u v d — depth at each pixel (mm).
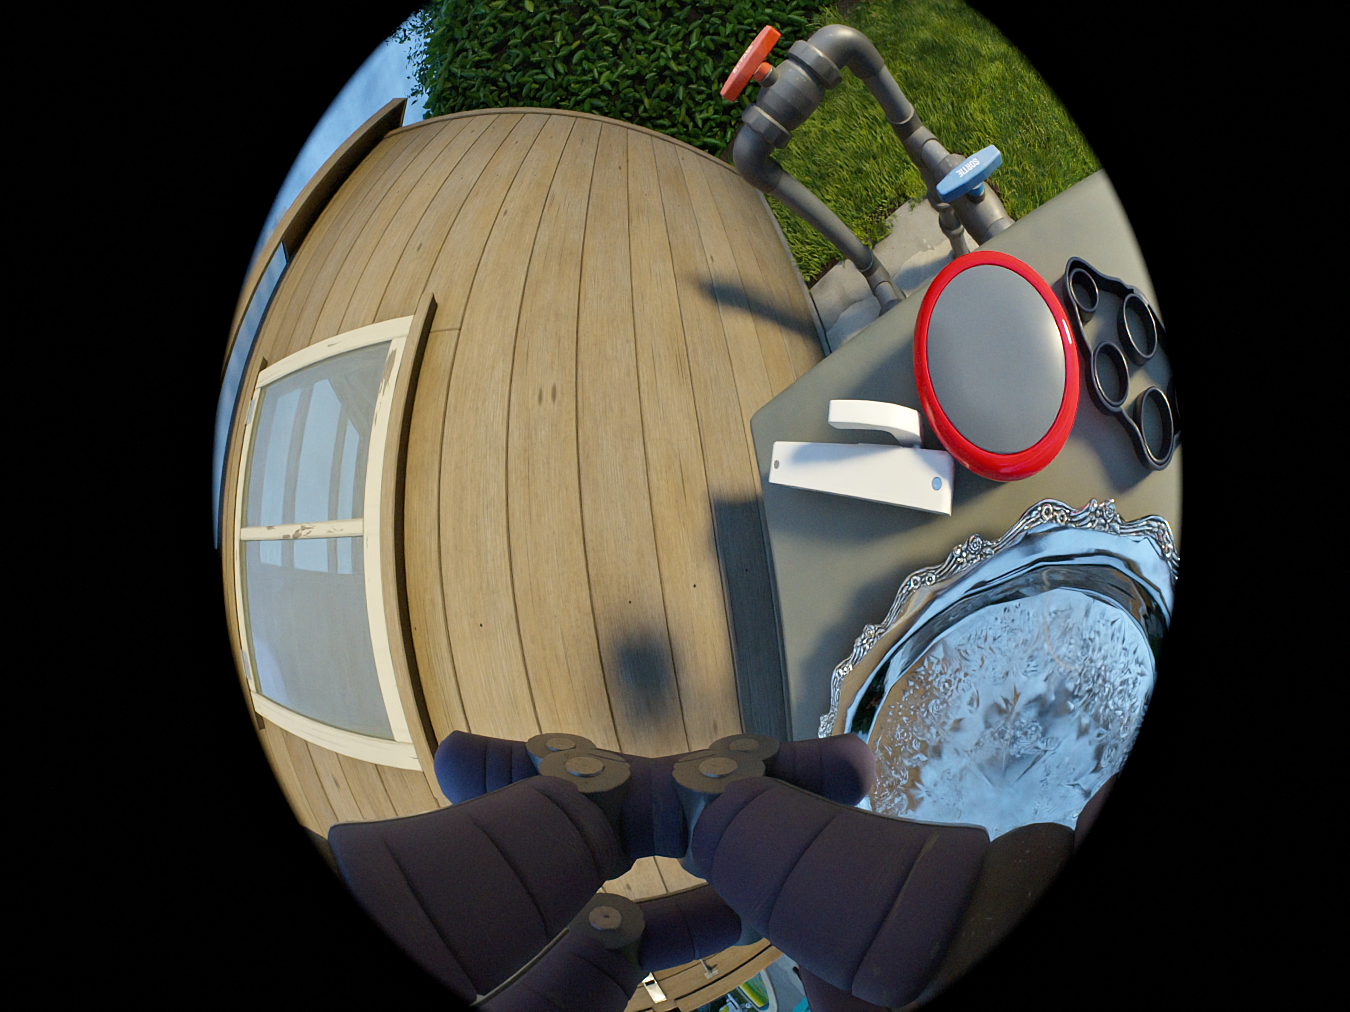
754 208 975
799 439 215
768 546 576
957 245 358
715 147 1245
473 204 369
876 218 619
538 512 376
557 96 683
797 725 216
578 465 423
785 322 810
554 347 433
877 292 508
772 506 247
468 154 358
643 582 435
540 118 515
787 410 224
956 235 323
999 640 78
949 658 106
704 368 592
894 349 136
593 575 399
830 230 407
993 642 81
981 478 95
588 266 499
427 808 146
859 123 519
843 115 544
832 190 740
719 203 836
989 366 65
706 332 621
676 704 412
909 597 123
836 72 127
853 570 174
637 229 595
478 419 348
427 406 301
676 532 483
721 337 642
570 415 428
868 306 727
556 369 429
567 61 517
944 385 86
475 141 372
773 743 57
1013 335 52
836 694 163
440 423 312
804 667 213
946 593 103
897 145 432
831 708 166
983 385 70
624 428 472
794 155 840
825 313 888
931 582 110
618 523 435
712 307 653
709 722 432
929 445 123
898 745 125
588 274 496
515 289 409
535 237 448
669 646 431
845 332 823
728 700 460
